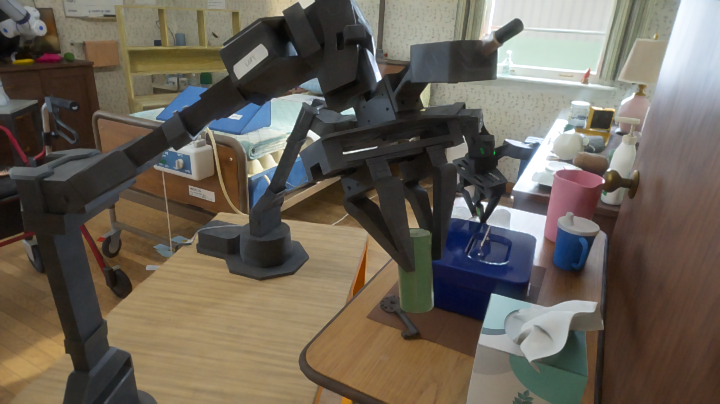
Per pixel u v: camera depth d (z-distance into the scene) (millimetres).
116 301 2067
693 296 632
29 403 733
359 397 598
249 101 414
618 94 3050
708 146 674
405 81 329
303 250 1218
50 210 438
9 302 2024
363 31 346
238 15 3450
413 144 371
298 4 367
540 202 1321
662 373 687
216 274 1107
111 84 4222
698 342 593
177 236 2662
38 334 1843
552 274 901
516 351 497
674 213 758
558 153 1644
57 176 435
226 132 2028
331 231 1350
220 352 860
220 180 1790
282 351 870
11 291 2100
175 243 2198
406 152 368
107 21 4058
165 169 1866
